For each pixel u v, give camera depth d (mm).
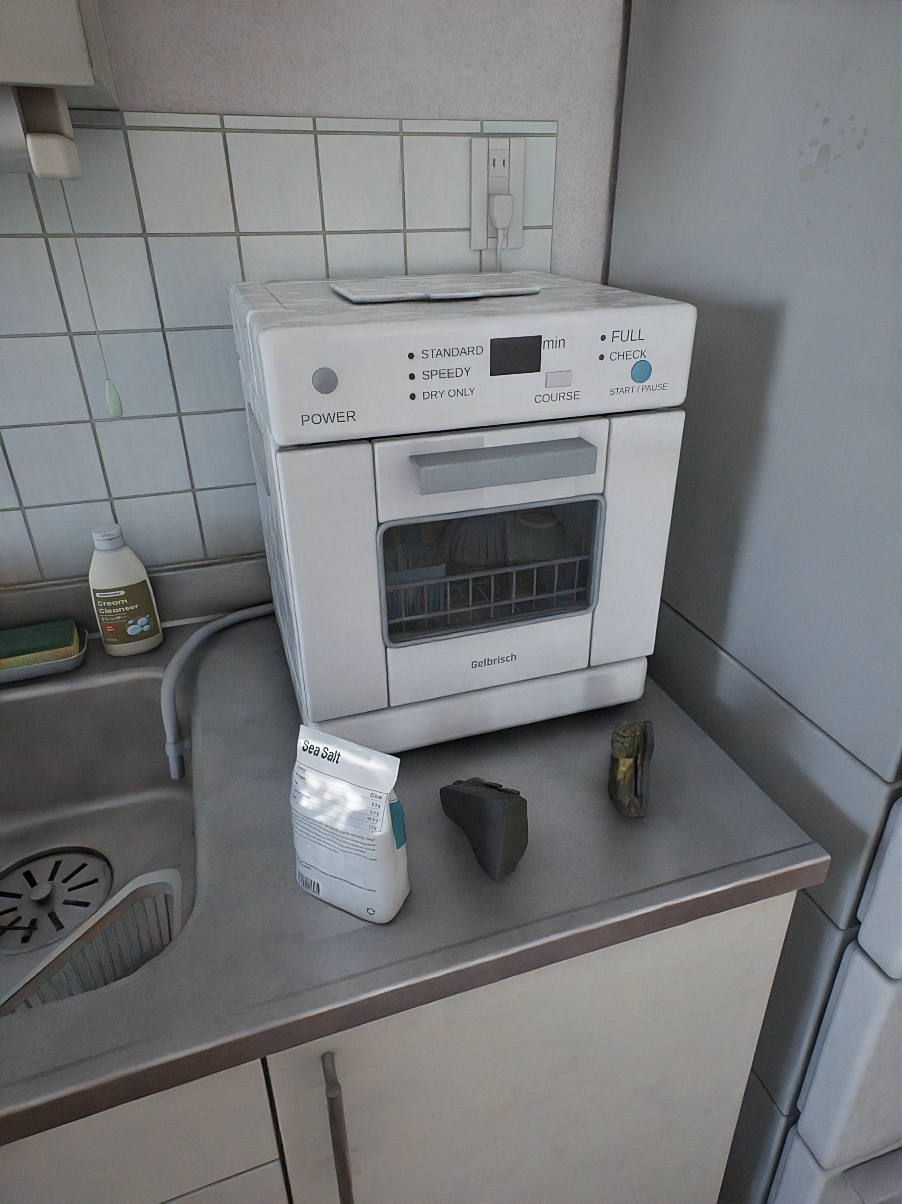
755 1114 1003
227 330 932
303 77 850
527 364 639
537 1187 825
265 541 980
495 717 808
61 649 946
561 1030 711
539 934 613
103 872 922
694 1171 929
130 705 973
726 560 871
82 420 928
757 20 714
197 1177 634
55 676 952
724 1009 787
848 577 704
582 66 932
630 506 737
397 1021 629
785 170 705
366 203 918
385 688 741
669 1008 753
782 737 827
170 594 1041
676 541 961
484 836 651
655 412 705
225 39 815
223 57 821
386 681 739
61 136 553
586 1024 720
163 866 920
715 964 744
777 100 704
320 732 606
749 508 819
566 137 961
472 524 944
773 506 784
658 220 898
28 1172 568
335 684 720
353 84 867
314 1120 651
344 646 705
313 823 604
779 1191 983
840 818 764
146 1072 530
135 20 787
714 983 759
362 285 770
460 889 655
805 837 706
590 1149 826
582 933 619
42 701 936
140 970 594
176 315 908
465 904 642
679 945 710
